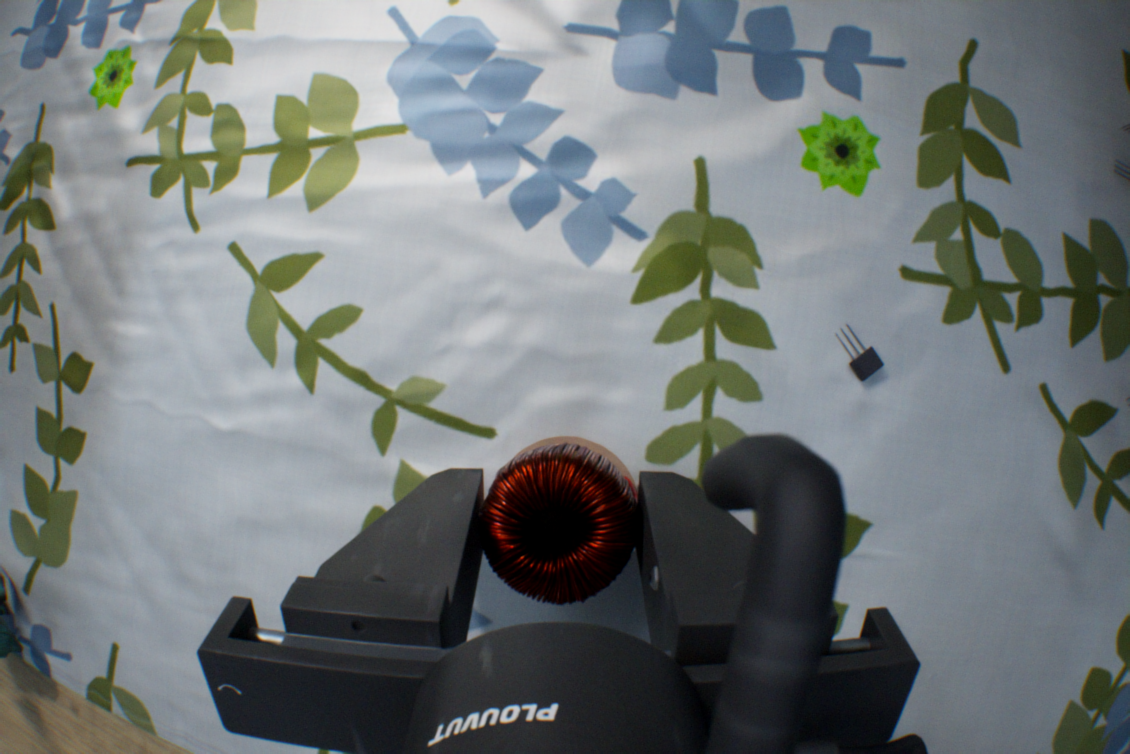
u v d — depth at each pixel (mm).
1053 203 221
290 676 126
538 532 211
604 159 236
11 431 255
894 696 128
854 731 131
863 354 222
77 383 252
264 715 130
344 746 131
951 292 224
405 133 241
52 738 252
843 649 140
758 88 232
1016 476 219
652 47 235
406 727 129
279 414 243
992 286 222
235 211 246
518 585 194
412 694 126
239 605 140
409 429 238
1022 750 213
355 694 127
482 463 236
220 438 245
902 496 223
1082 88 220
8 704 255
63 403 252
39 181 258
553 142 237
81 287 253
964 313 223
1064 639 214
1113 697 210
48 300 255
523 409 235
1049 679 214
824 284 228
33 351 255
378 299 241
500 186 238
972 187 224
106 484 249
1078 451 217
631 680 109
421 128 241
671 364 232
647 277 233
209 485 244
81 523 250
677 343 232
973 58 225
